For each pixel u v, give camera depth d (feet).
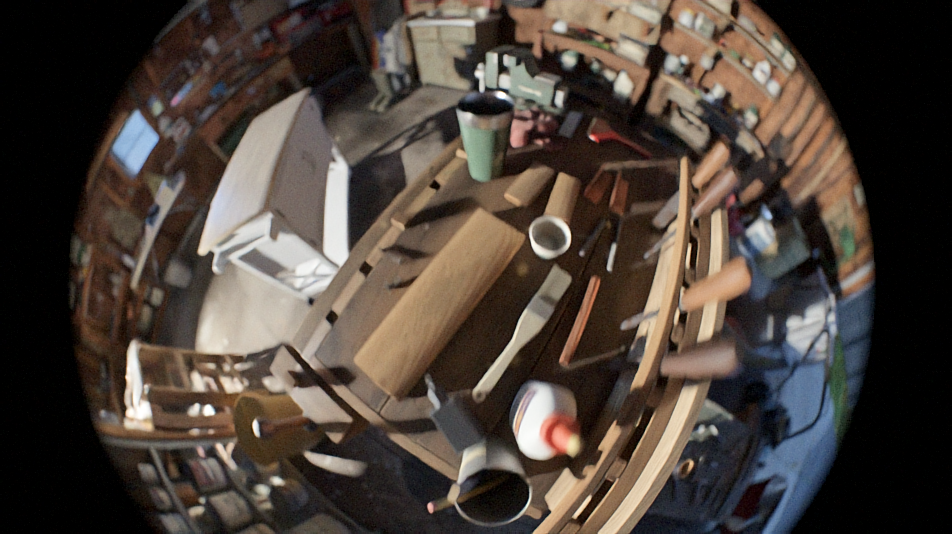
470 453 0.836
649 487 0.405
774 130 1.611
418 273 1.243
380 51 5.765
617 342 1.078
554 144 1.486
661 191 1.378
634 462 0.491
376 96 6.635
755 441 1.010
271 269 2.916
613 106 4.015
